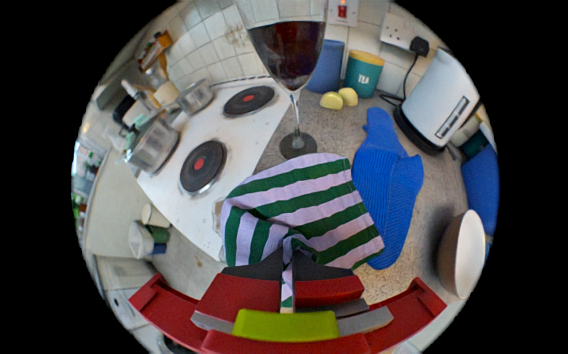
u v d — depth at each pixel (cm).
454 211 12.1
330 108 25.4
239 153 25.8
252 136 27.2
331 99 23.6
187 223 21.4
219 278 5.4
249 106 31.4
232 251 12.5
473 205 9.1
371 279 12.6
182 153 29.9
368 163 18.2
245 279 5.6
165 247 106.2
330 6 10.2
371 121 21.8
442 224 12.3
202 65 35.8
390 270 12.4
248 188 16.0
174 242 110.0
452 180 14.4
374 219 15.1
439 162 16.6
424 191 15.5
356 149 20.5
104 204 44.2
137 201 85.6
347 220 15.6
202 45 25.7
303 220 14.4
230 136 28.5
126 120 37.3
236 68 37.5
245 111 30.6
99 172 35.9
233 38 24.2
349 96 23.5
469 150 13.3
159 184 27.3
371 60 15.9
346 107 25.2
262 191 16.1
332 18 13.5
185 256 102.6
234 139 27.8
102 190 41.7
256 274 6.3
